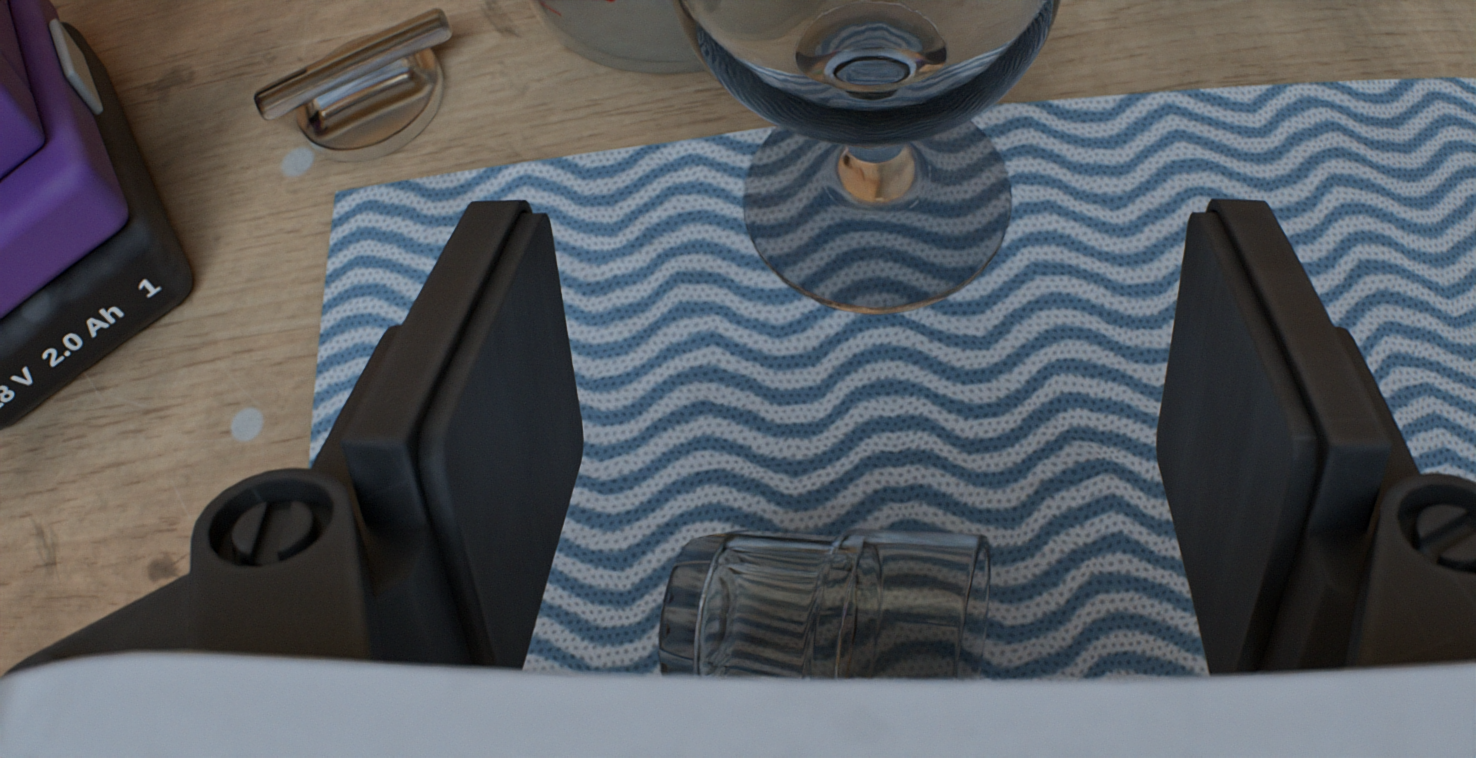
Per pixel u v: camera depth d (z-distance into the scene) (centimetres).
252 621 7.7
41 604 30.3
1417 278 29.6
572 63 35.9
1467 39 33.1
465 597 9.8
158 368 33.1
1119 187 31.9
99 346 32.5
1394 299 29.4
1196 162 31.9
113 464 31.9
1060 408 29.4
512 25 36.9
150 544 30.7
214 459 31.6
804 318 31.1
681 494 29.4
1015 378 29.8
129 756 5.0
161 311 33.2
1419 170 31.0
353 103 35.1
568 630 28.3
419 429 9.1
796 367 30.6
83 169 28.5
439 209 34.0
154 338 33.5
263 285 33.8
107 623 8.5
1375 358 28.8
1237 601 9.7
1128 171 32.0
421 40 34.4
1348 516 8.4
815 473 29.3
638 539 29.0
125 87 38.3
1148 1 34.7
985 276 31.1
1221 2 34.4
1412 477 8.1
